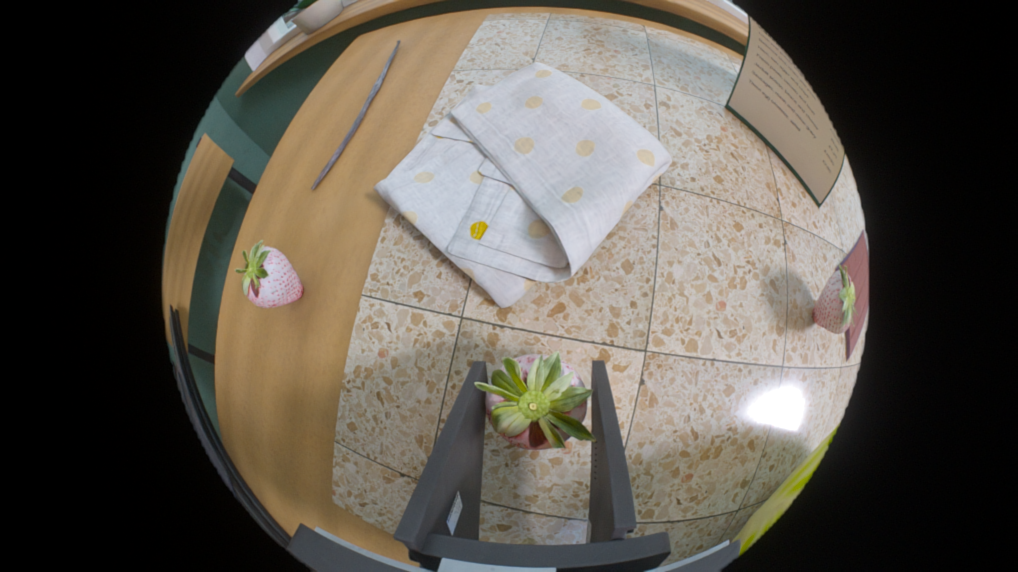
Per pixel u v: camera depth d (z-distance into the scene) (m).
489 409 0.108
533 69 0.184
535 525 0.129
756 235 0.151
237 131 0.572
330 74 0.258
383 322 0.168
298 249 0.194
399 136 0.204
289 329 0.179
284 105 0.522
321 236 0.192
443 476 0.069
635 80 0.190
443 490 0.067
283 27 0.300
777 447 0.115
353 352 0.167
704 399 0.134
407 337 0.164
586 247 0.136
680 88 0.185
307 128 0.233
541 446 0.103
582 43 0.209
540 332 0.156
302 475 0.150
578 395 0.101
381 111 0.217
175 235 0.238
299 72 0.419
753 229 0.152
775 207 0.152
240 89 0.332
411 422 0.152
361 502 0.142
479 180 0.172
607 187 0.141
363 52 0.259
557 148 0.160
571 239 0.133
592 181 0.145
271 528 0.109
